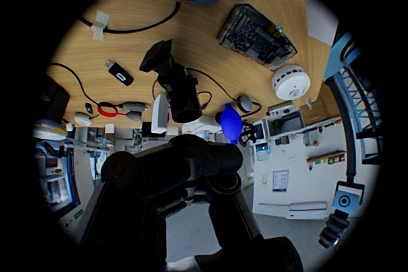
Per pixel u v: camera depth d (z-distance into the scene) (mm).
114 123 247
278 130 1376
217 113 313
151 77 125
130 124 304
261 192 1528
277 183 1279
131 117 206
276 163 1382
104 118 181
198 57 107
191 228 1251
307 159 837
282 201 1066
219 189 59
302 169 906
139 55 69
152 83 141
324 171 490
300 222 448
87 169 712
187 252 527
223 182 61
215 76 154
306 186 738
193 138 58
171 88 101
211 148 54
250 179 3477
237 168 56
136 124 319
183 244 715
